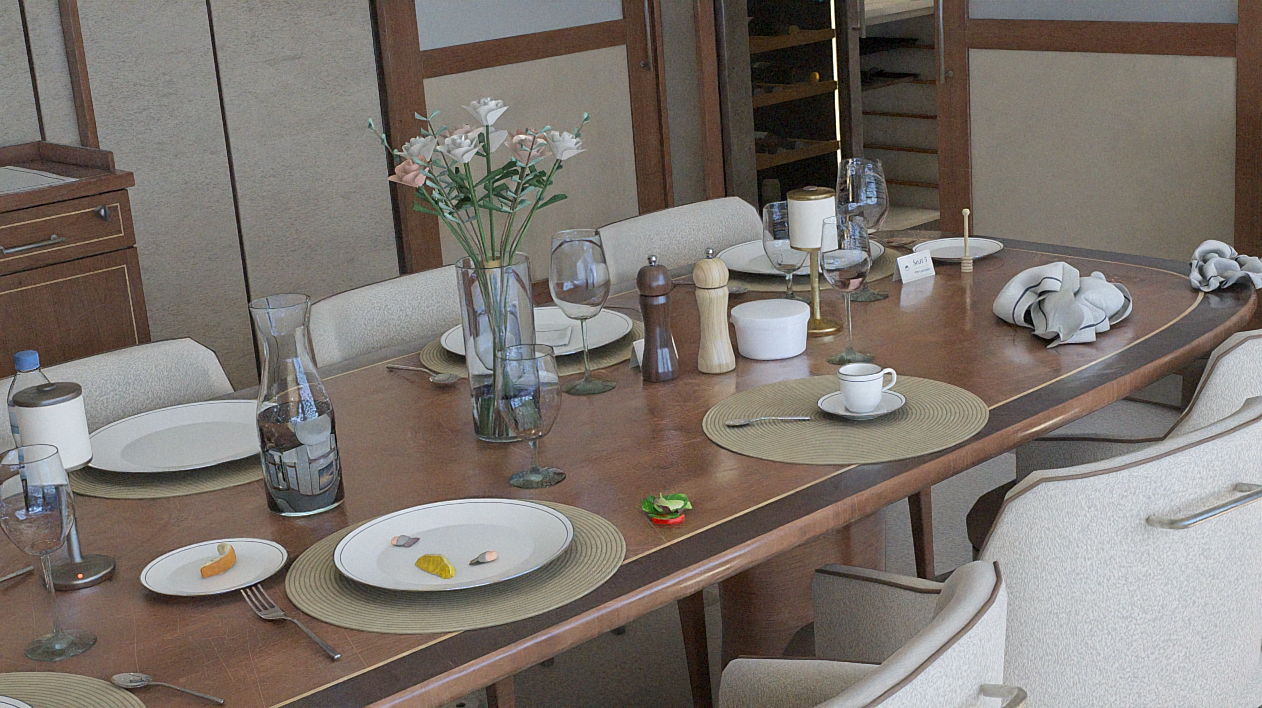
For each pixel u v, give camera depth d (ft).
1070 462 8.377
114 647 5.965
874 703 4.725
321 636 5.923
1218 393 7.801
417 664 5.657
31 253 13.010
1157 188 14.685
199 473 7.648
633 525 6.687
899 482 6.966
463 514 6.792
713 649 11.260
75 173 13.534
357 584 6.310
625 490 7.063
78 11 14.524
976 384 8.053
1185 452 6.455
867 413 7.683
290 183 16.123
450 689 5.580
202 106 15.411
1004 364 8.319
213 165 15.571
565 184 18.144
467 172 7.401
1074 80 15.032
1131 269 9.878
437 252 17.154
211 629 6.049
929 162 21.832
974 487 13.673
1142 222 14.871
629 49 18.411
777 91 19.640
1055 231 15.549
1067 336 8.597
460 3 16.943
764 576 8.919
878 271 10.248
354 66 16.389
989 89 15.709
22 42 14.249
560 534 6.476
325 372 9.099
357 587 6.284
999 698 5.518
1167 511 6.457
